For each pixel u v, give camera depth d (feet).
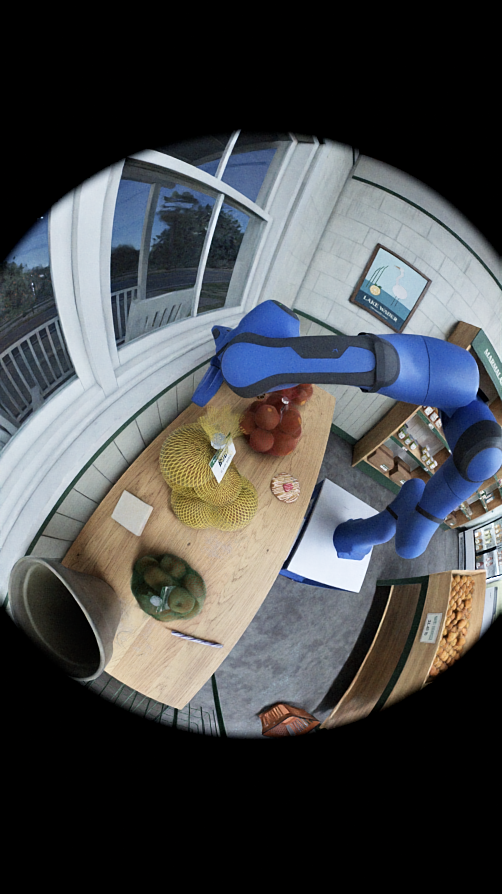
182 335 1.690
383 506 4.972
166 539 1.183
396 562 3.661
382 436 4.511
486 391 1.826
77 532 1.001
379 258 1.904
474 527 3.741
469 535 3.839
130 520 1.095
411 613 1.812
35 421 0.541
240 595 1.045
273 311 0.848
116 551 0.944
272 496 1.680
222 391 2.325
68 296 0.387
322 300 3.569
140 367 1.319
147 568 0.775
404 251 1.377
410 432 4.565
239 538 1.367
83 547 0.808
